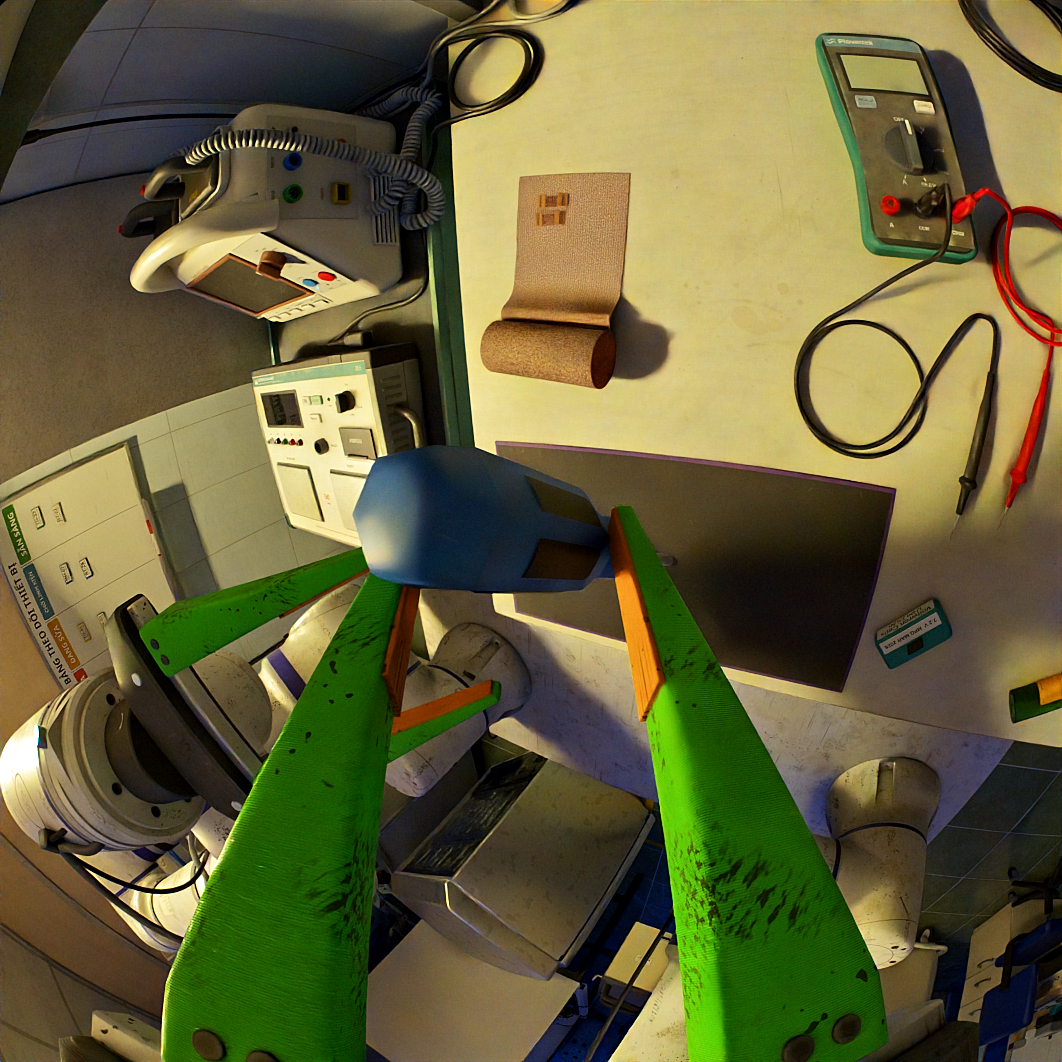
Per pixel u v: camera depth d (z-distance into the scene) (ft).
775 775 0.194
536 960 4.381
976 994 2.526
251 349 2.446
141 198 1.458
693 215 0.987
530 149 1.093
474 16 0.869
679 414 1.253
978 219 0.583
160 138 1.170
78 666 3.563
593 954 6.292
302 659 2.170
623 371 1.284
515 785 6.350
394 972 5.887
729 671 1.498
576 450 1.461
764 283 0.980
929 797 1.513
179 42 0.579
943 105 0.418
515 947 4.392
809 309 0.950
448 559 0.243
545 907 4.871
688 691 0.235
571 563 0.336
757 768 0.197
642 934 3.969
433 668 2.603
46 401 1.399
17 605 2.829
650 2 0.673
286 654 2.186
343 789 0.176
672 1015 1.115
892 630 1.091
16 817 0.441
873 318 0.869
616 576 0.350
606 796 6.321
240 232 1.091
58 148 0.706
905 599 1.082
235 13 0.577
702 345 1.137
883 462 0.997
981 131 0.441
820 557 1.182
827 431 1.053
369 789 0.194
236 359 2.377
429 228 1.557
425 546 0.232
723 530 1.314
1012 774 3.229
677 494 1.346
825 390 1.014
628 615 0.311
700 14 0.643
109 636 0.448
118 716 0.484
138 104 0.716
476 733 2.514
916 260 0.739
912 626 1.038
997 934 3.122
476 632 2.771
